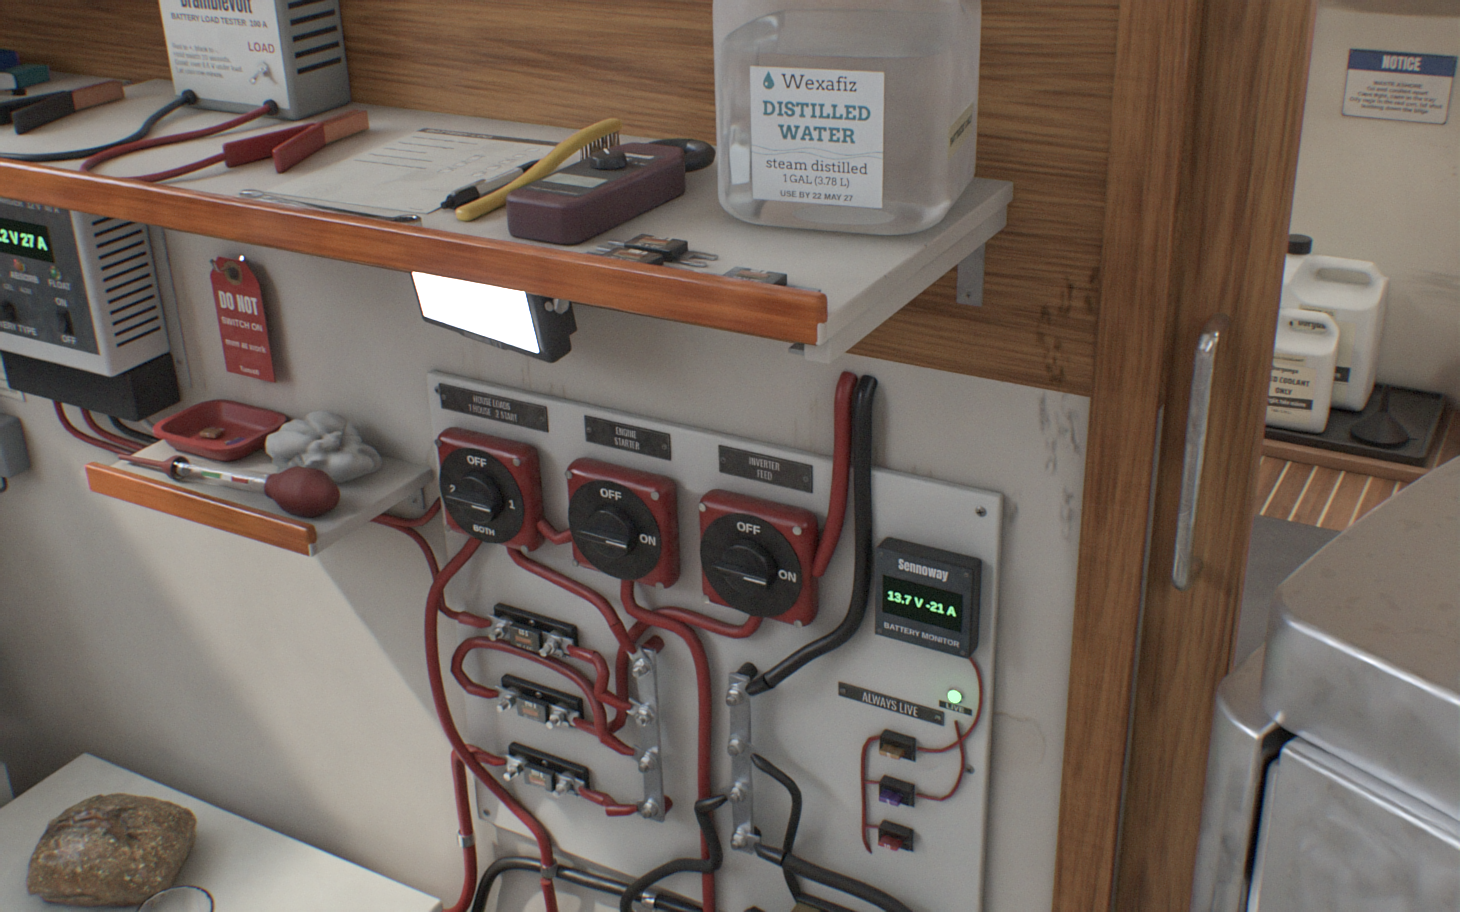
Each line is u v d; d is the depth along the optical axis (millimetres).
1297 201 3667
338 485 1545
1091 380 1180
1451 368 3637
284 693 1849
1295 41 1033
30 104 1409
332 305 1559
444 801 1774
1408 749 1048
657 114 1283
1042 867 1381
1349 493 3318
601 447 1436
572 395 1445
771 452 1341
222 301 1616
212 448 1579
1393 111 3488
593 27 1282
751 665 1441
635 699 1539
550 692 1584
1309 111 3578
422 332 1511
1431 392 3650
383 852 1871
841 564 1349
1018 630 1299
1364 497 3300
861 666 1381
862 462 1290
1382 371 3718
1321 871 1119
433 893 1852
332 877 1802
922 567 1280
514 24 1320
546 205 1037
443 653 1677
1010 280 1183
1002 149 1146
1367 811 1072
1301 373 3444
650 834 1603
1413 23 3402
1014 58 1116
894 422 1282
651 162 1113
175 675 1950
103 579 1949
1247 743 1142
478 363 1489
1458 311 3581
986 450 1249
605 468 1417
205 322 1665
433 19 1361
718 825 1548
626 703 1503
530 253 993
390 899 1766
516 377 1471
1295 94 1046
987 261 1186
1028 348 1196
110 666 2017
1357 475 3391
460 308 1357
